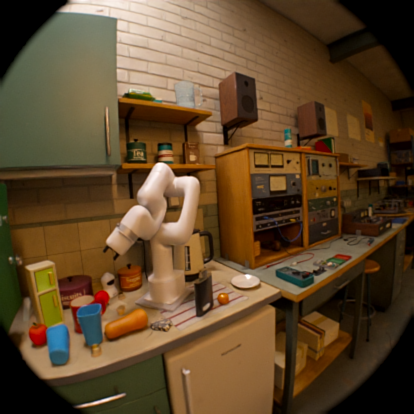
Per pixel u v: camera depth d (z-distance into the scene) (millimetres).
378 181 3001
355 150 2523
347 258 1137
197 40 1280
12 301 474
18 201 817
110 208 1028
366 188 2730
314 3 1556
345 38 1998
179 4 1205
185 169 1067
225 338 666
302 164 1348
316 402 1037
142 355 517
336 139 2234
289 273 956
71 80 670
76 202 949
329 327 1343
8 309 432
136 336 580
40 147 629
